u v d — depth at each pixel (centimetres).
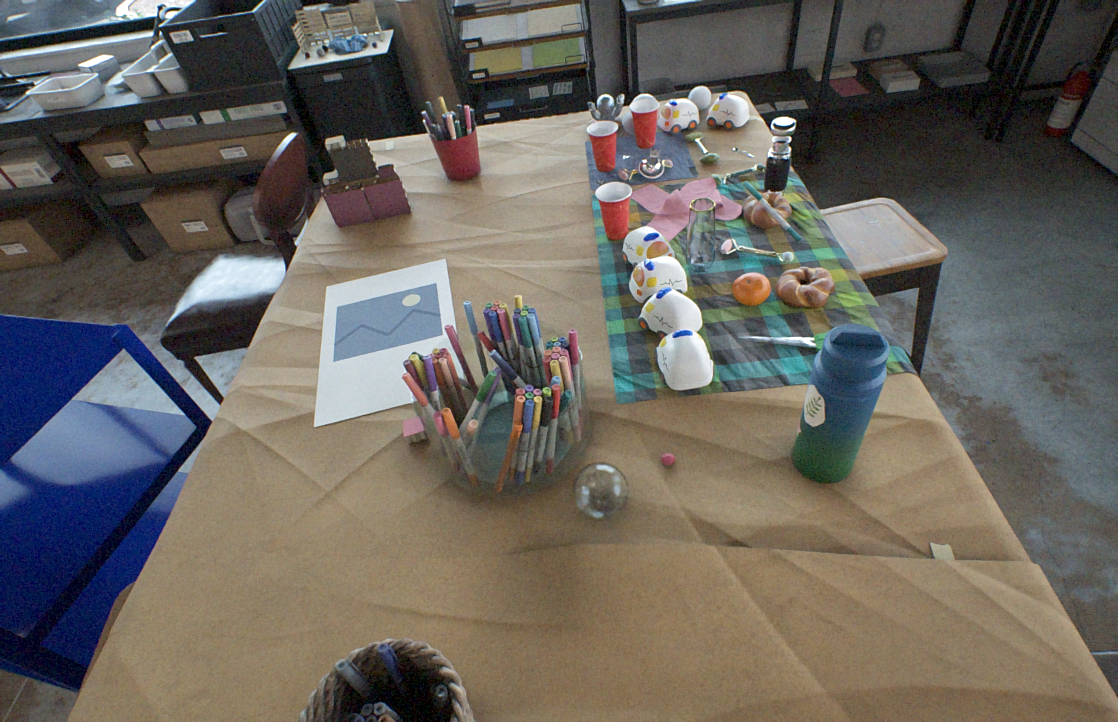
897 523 82.8
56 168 315.0
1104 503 173.7
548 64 284.9
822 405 77.9
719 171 152.9
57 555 131.3
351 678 62.3
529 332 93.2
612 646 75.2
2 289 331.0
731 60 338.0
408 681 68.7
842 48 335.8
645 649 74.6
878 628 72.9
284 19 279.5
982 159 304.3
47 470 149.2
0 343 133.3
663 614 76.7
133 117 278.3
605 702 71.7
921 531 81.7
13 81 298.0
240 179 342.3
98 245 352.6
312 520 94.6
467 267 137.0
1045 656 69.2
